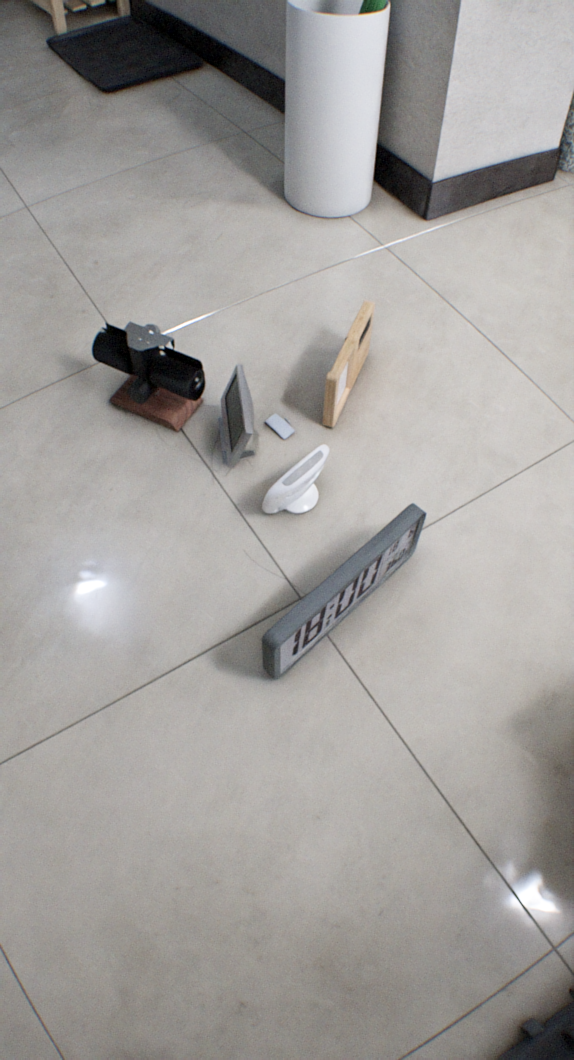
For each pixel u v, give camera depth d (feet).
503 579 3.593
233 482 3.878
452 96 4.288
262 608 3.501
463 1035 2.501
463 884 2.839
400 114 4.750
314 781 3.075
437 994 2.597
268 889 2.832
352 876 2.862
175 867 2.871
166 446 3.999
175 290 4.674
